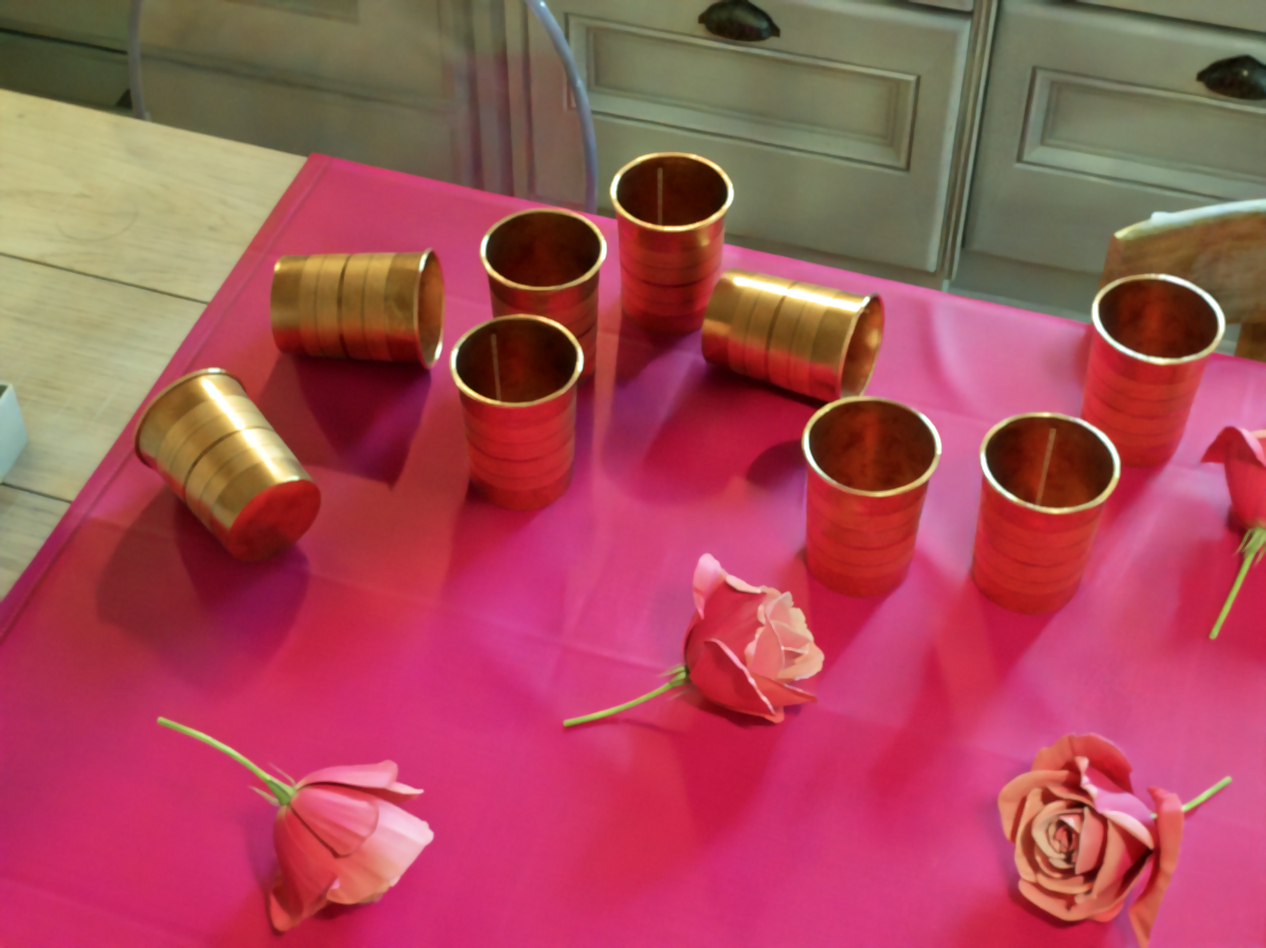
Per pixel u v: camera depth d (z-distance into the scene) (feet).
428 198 4.984
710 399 4.530
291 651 4.056
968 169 7.509
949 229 7.737
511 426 4.111
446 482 4.362
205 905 3.669
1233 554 4.233
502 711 3.960
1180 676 4.021
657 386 4.557
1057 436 4.070
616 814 3.802
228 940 3.621
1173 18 7.080
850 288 4.770
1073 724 3.943
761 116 7.636
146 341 4.654
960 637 4.085
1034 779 3.670
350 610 4.127
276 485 4.072
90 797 3.824
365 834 3.493
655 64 7.615
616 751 3.897
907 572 4.178
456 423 4.479
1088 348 4.637
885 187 7.634
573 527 4.277
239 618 4.112
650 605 4.137
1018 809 3.704
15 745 3.903
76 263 4.832
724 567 4.205
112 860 3.732
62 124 5.186
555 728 3.933
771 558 4.222
